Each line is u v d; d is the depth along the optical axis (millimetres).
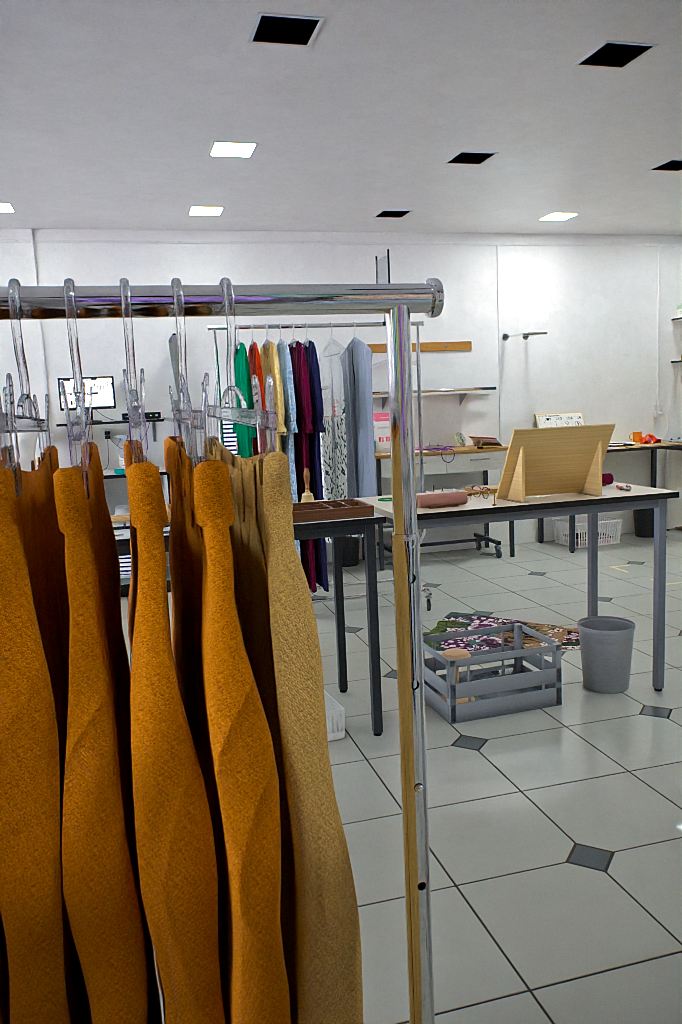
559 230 6435
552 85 3360
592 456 3238
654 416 7018
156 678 460
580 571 5700
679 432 7122
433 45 2924
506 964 1822
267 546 513
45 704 459
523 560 6156
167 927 441
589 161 4513
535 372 6679
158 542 481
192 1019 457
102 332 5746
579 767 2753
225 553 483
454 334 6450
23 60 2895
